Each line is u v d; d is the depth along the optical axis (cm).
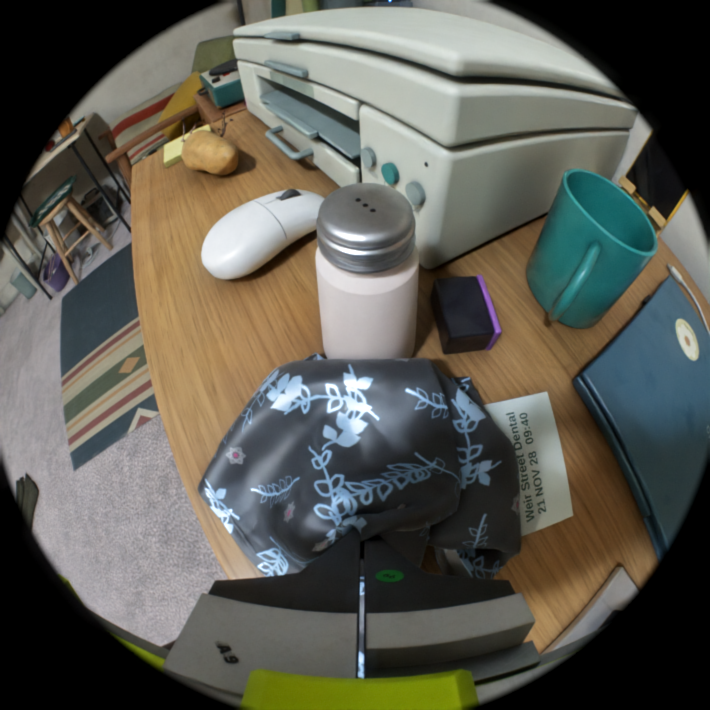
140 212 31.0
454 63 10.2
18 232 111.4
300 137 28.7
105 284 126.3
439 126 13.6
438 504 12.0
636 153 25.4
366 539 10.6
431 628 5.1
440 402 15.5
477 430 16.4
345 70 16.4
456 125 13.1
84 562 70.6
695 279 25.2
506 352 21.1
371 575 7.8
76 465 87.8
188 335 22.8
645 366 17.7
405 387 15.5
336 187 29.3
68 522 77.1
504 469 15.5
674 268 23.9
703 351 17.7
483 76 11.4
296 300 23.6
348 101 18.7
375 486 13.2
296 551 13.1
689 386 16.5
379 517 11.2
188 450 19.0
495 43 13.0
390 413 15.6
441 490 12.8
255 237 21.9
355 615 5.7
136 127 111.1
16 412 97.6
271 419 17.2
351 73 16.1
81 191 132.4
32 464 86.3
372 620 5.5
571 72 12.2
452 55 10.0
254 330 22.6
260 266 23.6
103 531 77.7
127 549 75.8
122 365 105.9
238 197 29.8
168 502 84.4
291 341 22.1
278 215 22.6
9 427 93.7
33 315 125.1
